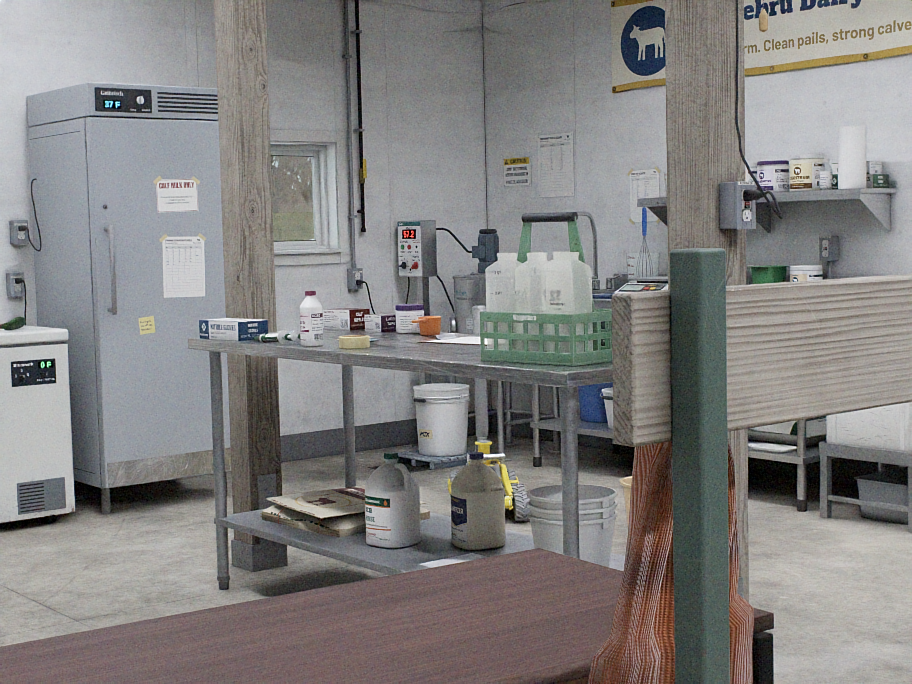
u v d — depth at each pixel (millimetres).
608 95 7850
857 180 6341
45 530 6182
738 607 977
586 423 7398
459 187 8580
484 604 1346
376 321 5098
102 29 7099
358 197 8118
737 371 884
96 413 6429
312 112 7898
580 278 3745
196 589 5080
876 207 6424
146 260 6480
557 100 8169
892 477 6193
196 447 6685
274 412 5353
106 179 6340
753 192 3442
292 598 1386
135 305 6456
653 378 837
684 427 838
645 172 7666
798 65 6829
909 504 5711
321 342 4513
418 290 8202
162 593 5035
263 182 5278
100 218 6330
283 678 1136
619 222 7850
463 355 4055
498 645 1212
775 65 6942
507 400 8293
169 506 6665
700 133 3484
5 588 5163
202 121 6628
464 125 8582
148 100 6448
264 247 5293
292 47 7797
